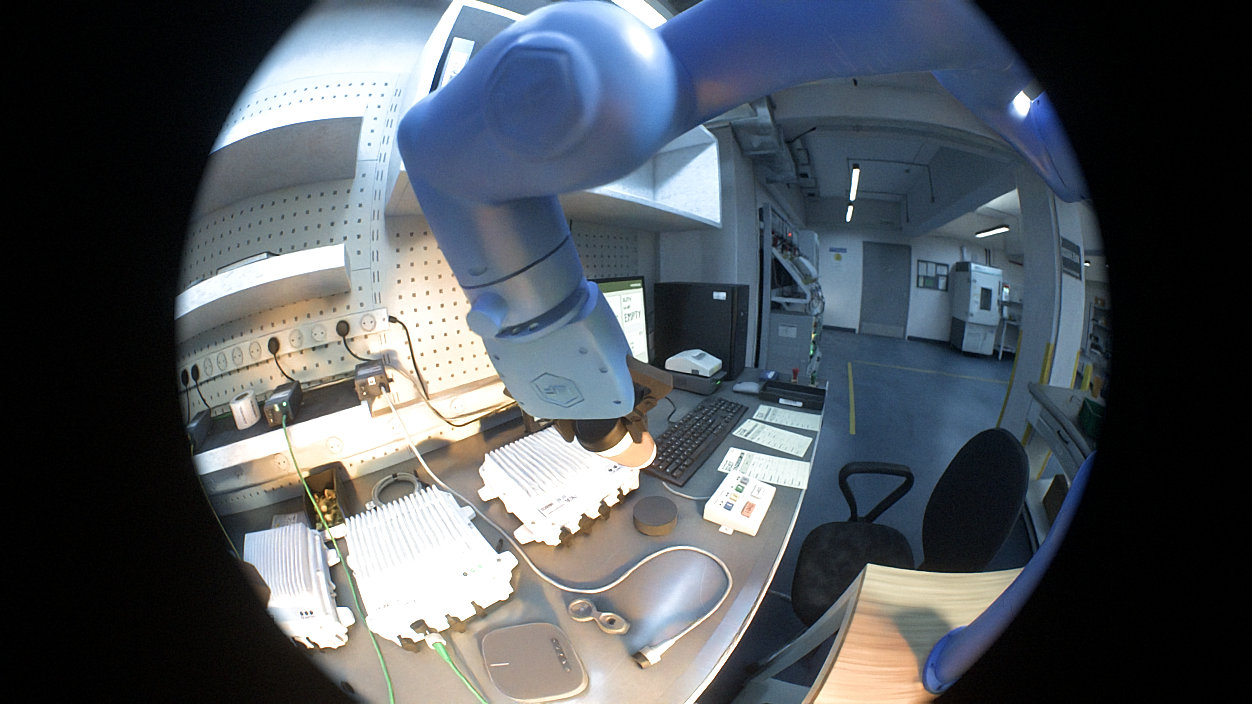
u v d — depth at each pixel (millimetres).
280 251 253
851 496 736
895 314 4988
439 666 116
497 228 120
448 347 672
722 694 396
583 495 460
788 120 1460
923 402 2212
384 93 350
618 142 69
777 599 801
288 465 242
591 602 289
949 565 267
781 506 475
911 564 428
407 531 277
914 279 4555
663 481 589
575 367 187
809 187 4405
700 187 1192
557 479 474
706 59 114
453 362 685
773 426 785
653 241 1449
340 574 167
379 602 144
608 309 195
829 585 502
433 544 282
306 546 133
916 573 190
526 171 81
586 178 82
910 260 4529
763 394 952
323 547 180
